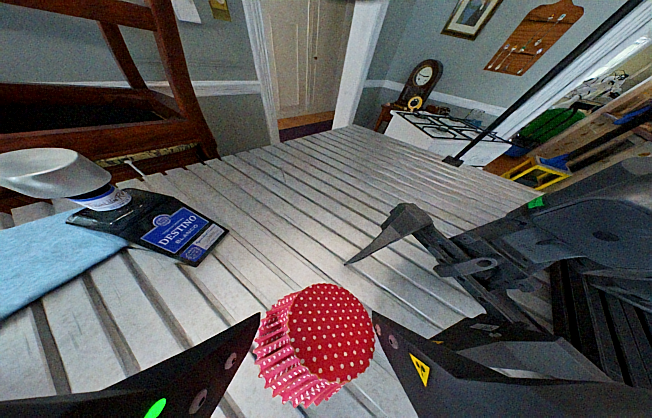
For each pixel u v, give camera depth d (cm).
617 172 9.2
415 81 137.9
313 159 44.6
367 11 104.8
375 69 139.7
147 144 39.6
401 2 109.6
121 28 50.5
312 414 15.0
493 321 11.3
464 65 123.8
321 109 330.5
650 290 19.9
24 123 39.1
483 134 44.3
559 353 7.7
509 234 11.4
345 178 40.2
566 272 26.5
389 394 15.7
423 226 13.7
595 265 12.9
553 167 164.1
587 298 21.5
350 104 153.3
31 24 42.1
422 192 40.9
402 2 110.1
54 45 45.8
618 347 18.0
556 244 9.6
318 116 316.2
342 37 251.2
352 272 23.7
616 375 15.9
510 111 38.7
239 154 41.8
